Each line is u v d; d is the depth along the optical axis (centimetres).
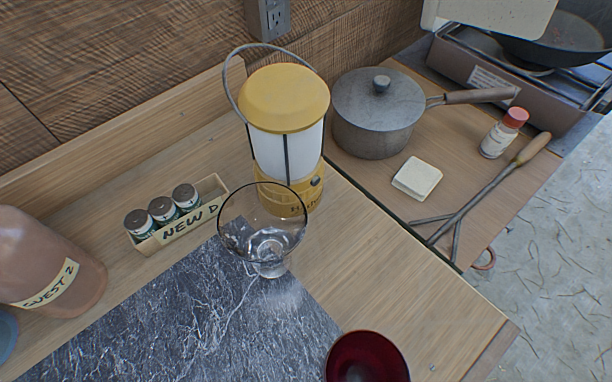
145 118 50.1
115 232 48.3
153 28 44.5
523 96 62.0
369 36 80.5
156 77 49.5
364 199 50.4
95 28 39.9
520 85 61.2
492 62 70.7
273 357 38.8
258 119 32.1
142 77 48.0
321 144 41.4
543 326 121.2
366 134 55.7
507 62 69.9
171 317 41.5
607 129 172.4
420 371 37.8
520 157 58.3
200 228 48.4
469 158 61.8
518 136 64.4
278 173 39.5
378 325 40.5
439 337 39.7
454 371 37.7
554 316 123.0
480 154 62.2
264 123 32.0
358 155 61.5
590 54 56.8
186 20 46.9
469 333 39.8
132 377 38.0
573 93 64.9
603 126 173.6
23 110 40.4
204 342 39.8
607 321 121.6
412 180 57.2
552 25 68.0
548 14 51.8
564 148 62.5
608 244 137.9
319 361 38.4
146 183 53.0
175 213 44.5
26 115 41.0
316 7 62.2
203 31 49.8
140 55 45.7
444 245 52.5
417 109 55.6
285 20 53.2
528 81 67.1
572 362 114.7
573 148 62.6
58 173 46.4
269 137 34.1
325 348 39.2
